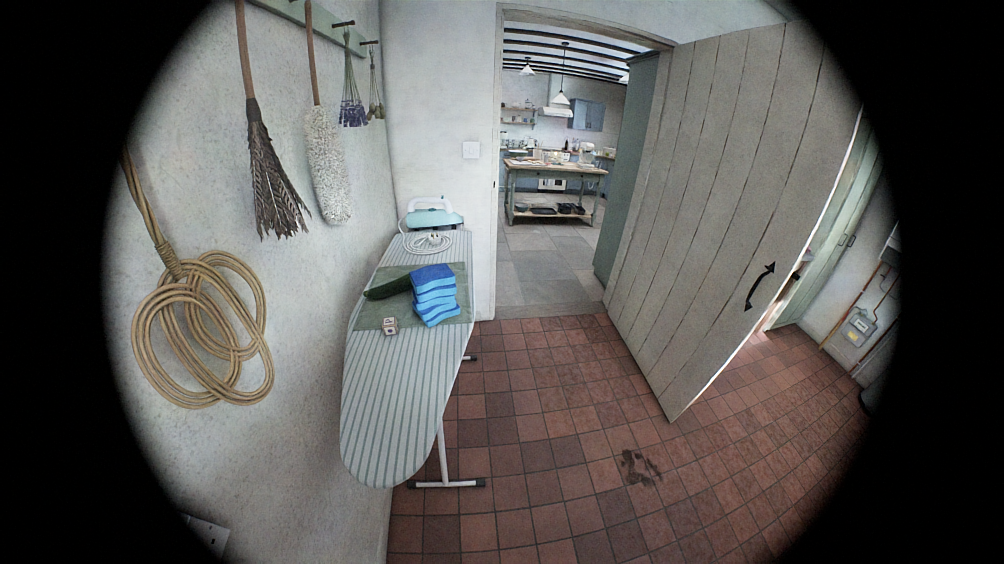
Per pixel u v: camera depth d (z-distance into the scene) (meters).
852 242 1.278
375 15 0.779
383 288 0.698
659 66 1.159
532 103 4.701
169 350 0.198
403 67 0.982
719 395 1.328
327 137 0.491
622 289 1.802
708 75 0.827
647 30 0.945
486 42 0.964
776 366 1.463
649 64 1.344
